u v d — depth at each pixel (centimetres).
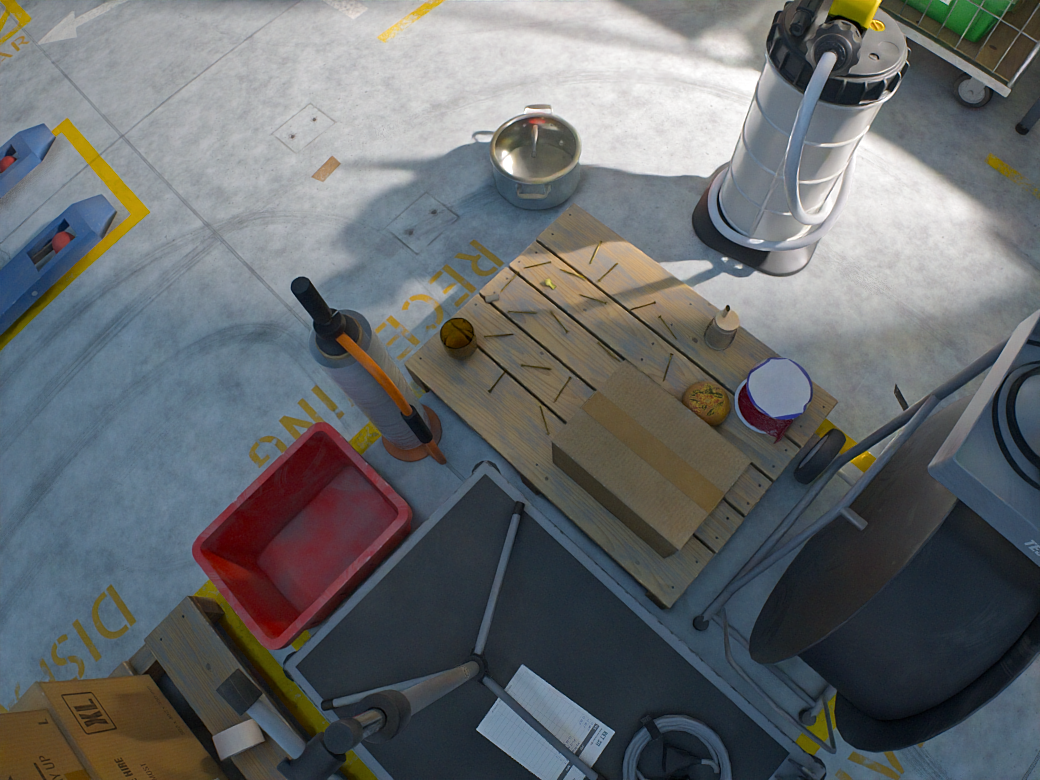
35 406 165.7
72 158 199.1
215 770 116.5
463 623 120.0
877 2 99.5
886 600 79.4
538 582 121.8
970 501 67.2
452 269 170.3
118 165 195.4
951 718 73.6
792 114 121.8
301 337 166.5
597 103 187.8
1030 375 73.0
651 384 123.0
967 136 175.4
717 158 177.5
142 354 168.6
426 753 111.9
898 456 113.0
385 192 181.4
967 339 152.6
